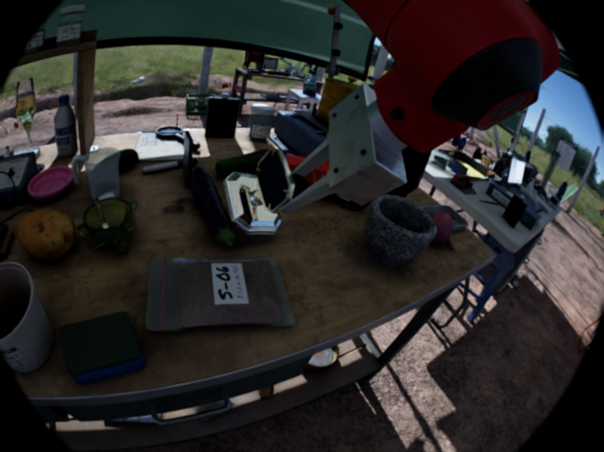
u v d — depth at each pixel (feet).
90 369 0.680
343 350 3.236
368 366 3.088
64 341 0.709
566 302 5.973
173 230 1.493
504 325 4.874
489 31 0.274
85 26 1.655
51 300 0.902
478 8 0.270
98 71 17.657
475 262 1.879
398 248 1.465
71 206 1.417
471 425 2.947
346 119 0.976
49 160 1.765
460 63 0.328
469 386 3.584
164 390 0.822
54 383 0.633
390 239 1.462
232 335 1.077
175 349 0.956
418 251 1.480
